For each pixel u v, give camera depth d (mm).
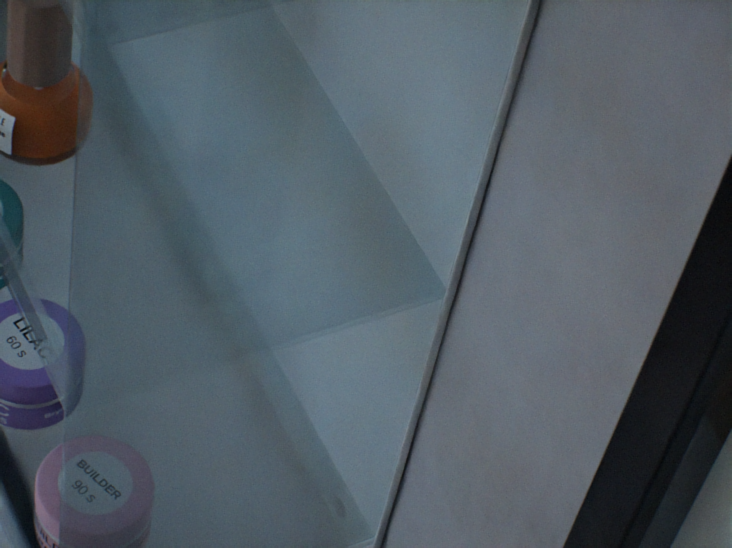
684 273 441
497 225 586
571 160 535
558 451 590
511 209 575
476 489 652
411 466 697
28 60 597
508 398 611
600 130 517
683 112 479
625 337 535
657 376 464
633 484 489
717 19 455
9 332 728
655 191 501
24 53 594
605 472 500
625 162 510
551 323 572
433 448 675
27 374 719
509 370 605
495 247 591
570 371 569
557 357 574
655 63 484
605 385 553
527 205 565
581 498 585
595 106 516
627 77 498
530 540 625
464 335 628
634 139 503
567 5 514
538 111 544
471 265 609
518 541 633
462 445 652
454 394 647
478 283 608
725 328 433
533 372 591
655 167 498
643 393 472
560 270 558
